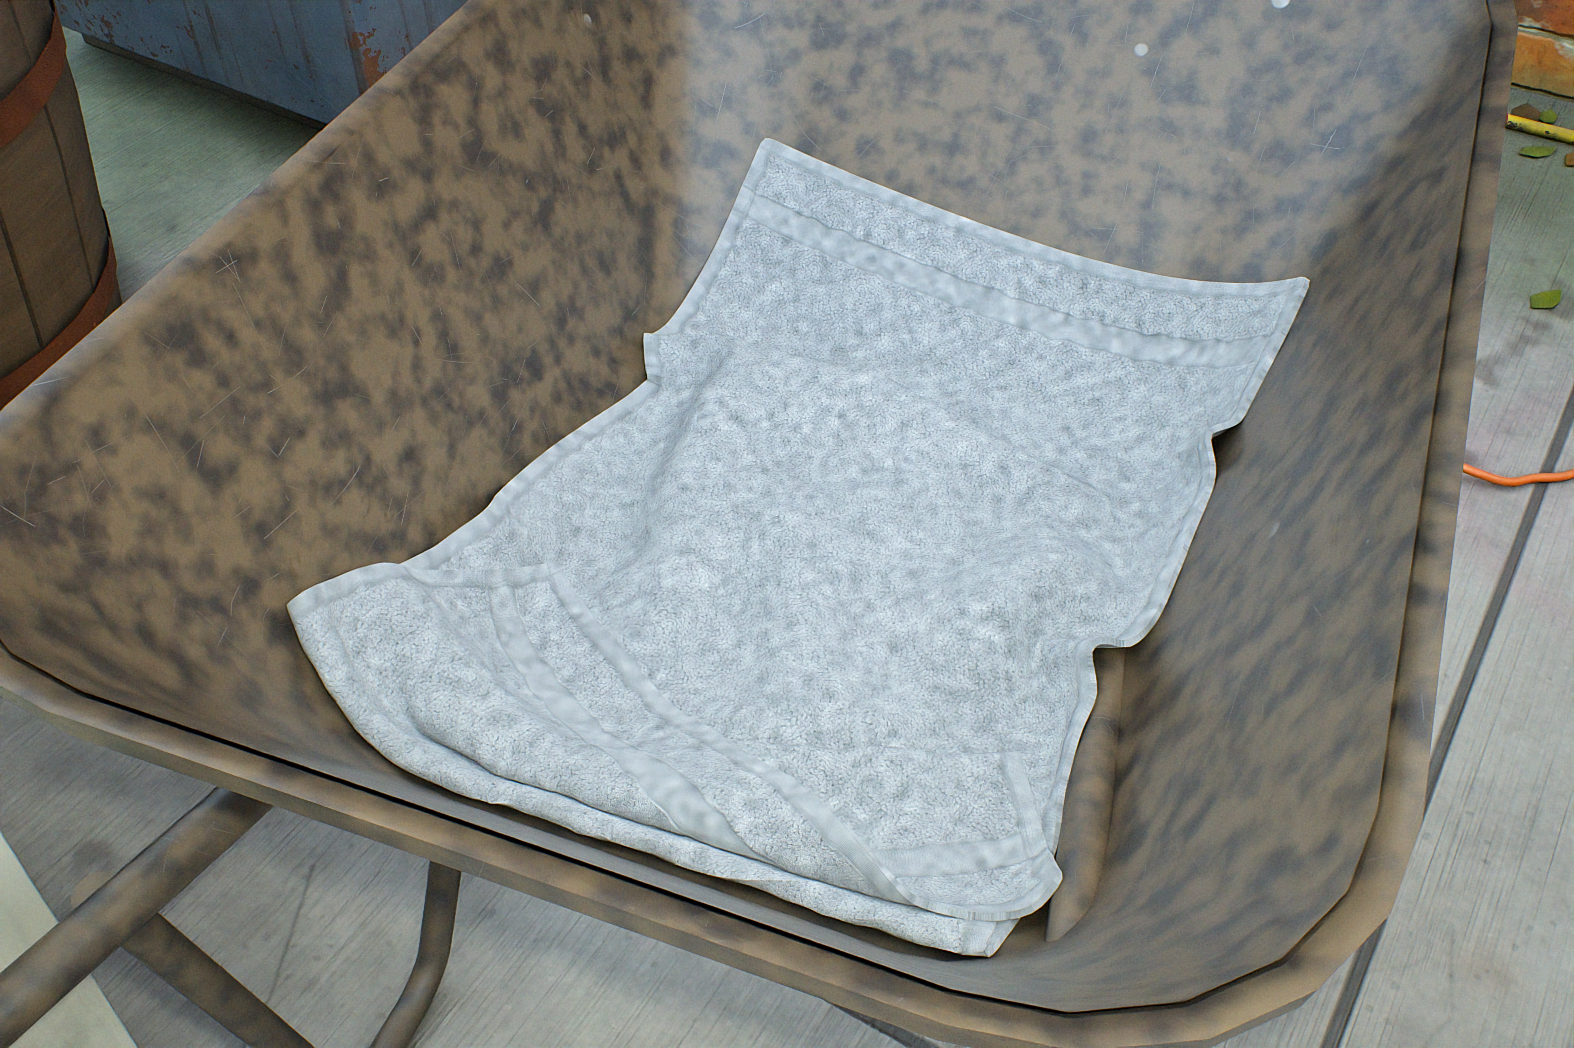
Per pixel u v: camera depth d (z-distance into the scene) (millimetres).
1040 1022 480
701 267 1104
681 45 1104
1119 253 1052
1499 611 1364
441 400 896
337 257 833
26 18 1359
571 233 1007
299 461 804
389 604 826
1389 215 909
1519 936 1139
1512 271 1720
